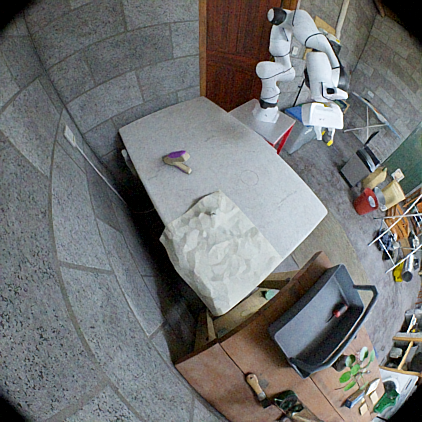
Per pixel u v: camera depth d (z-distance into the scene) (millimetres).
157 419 111
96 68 434
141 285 546
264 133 830
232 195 567
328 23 482
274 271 1249
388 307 922
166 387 217
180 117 762
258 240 501
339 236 1353
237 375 303
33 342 66
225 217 520
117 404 94
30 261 135
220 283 447
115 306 306
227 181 591
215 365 320
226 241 499
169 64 635
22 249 127
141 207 1482
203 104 821
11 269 91
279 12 253
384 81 898
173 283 1127
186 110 792
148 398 151
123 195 1155
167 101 851
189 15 397
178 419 138
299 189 585
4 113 95
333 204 1522
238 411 235
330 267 410
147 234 1306
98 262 352
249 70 1190
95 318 214
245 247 492
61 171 344
